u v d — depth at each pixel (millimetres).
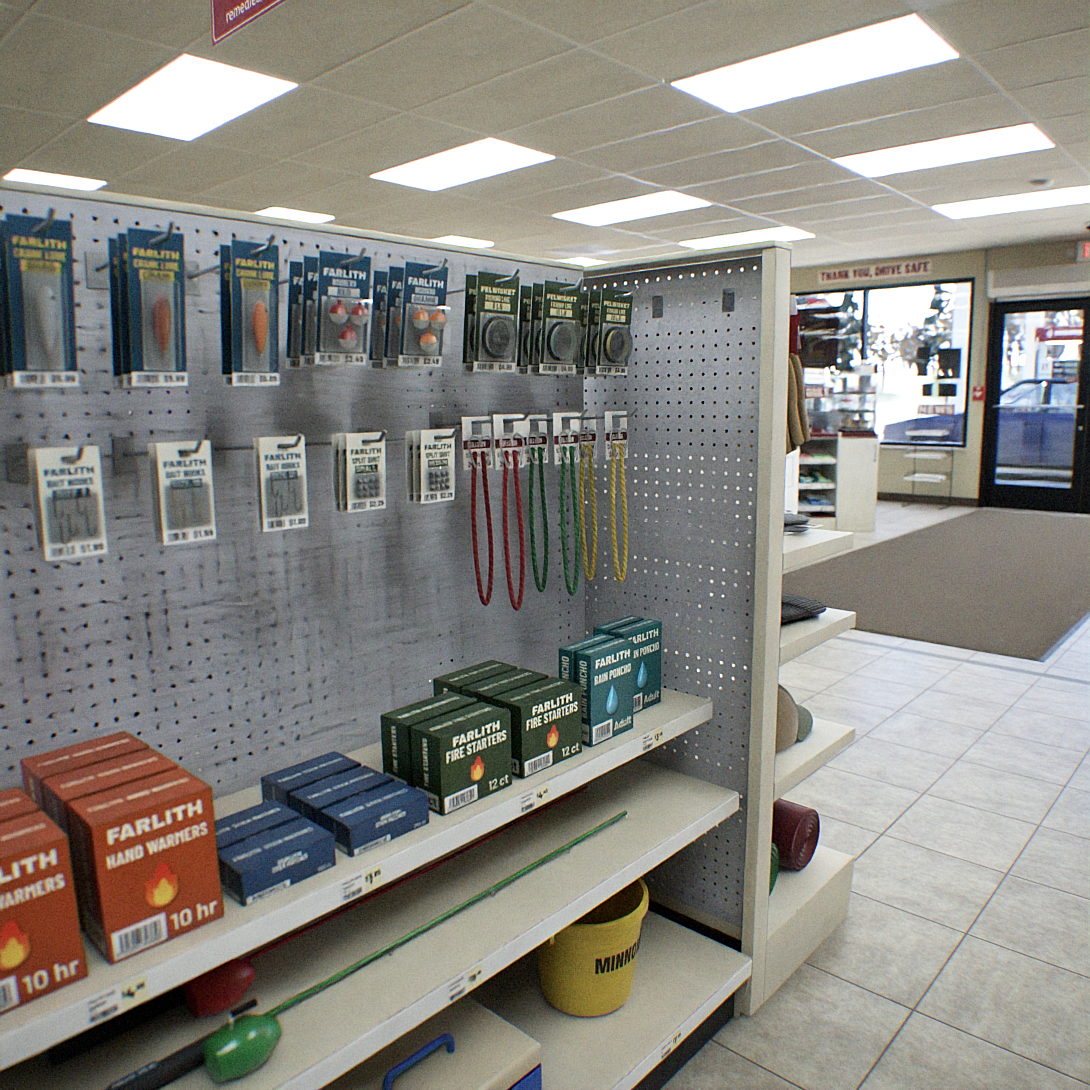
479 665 1406
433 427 1392
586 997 1396
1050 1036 1511
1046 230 7630
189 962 842
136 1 3098
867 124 4693
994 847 2185
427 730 1128
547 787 1226
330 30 3425
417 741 1136
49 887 763
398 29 3434
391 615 1370
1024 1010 1583
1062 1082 1402
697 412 1575
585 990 1392
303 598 1248
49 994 770
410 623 1401
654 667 1514
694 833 1428
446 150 5157
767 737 1518
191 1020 961
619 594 1756
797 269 10008
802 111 4486
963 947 1782
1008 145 5032
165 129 4600
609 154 5296
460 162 5424
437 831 1082
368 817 1036
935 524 7781
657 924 1668
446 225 7405
